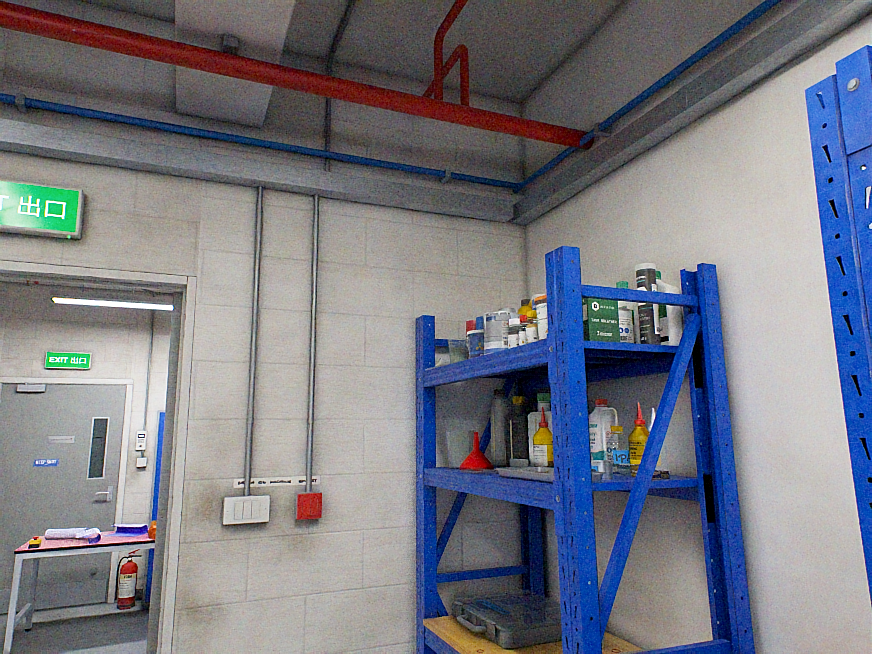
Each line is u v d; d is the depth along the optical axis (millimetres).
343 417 2277
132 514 6079
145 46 1727
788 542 1489
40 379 5962
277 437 2175
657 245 1954
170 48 1750
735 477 1596
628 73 2140
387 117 2558
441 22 2277
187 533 2017
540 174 2548
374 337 2376
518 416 2175
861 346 748
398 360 2398
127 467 6128
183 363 2097
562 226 2458
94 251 2051
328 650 2124
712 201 1761
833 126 798
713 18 1804
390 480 2306
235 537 2070
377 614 2207
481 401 2507
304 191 2336
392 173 2524
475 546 2393
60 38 1671
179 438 2054
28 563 5707
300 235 2330
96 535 5246
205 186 2225
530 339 1677
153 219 2138
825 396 1424
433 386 2304
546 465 1873
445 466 2400
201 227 2195
